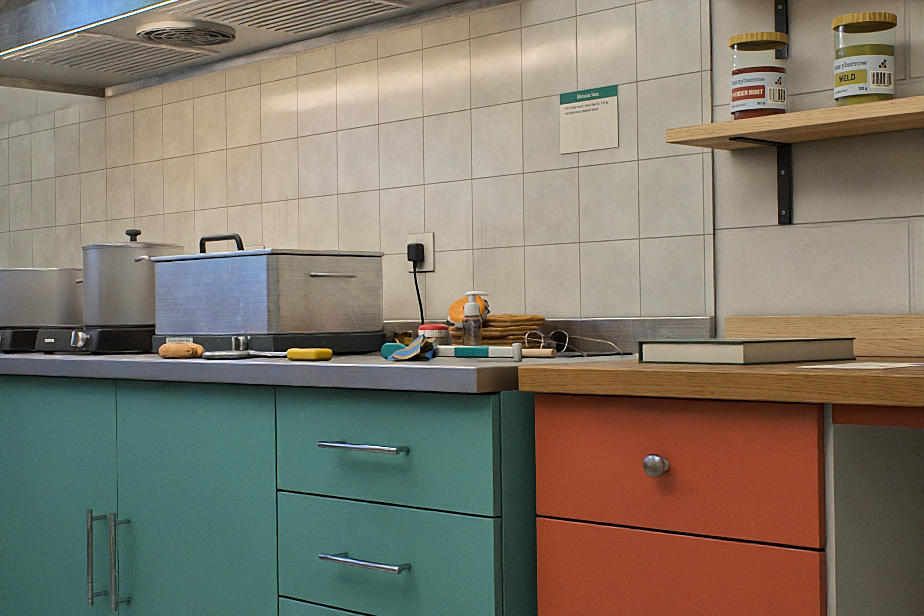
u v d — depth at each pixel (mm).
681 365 2063
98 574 2996
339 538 2421
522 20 2902
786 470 1855
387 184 3204
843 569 1841
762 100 2346
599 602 2084
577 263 2798
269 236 3523
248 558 2610
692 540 1964
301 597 2497
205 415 2709
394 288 3188
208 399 2701
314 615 2471
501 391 2173
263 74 3539
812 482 1827
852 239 2371
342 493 2415
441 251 3078
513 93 2921
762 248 2498
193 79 3774
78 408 3054
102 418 2982
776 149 2477
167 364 2739
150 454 2849
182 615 2768
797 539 1843
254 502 2596
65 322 3595
